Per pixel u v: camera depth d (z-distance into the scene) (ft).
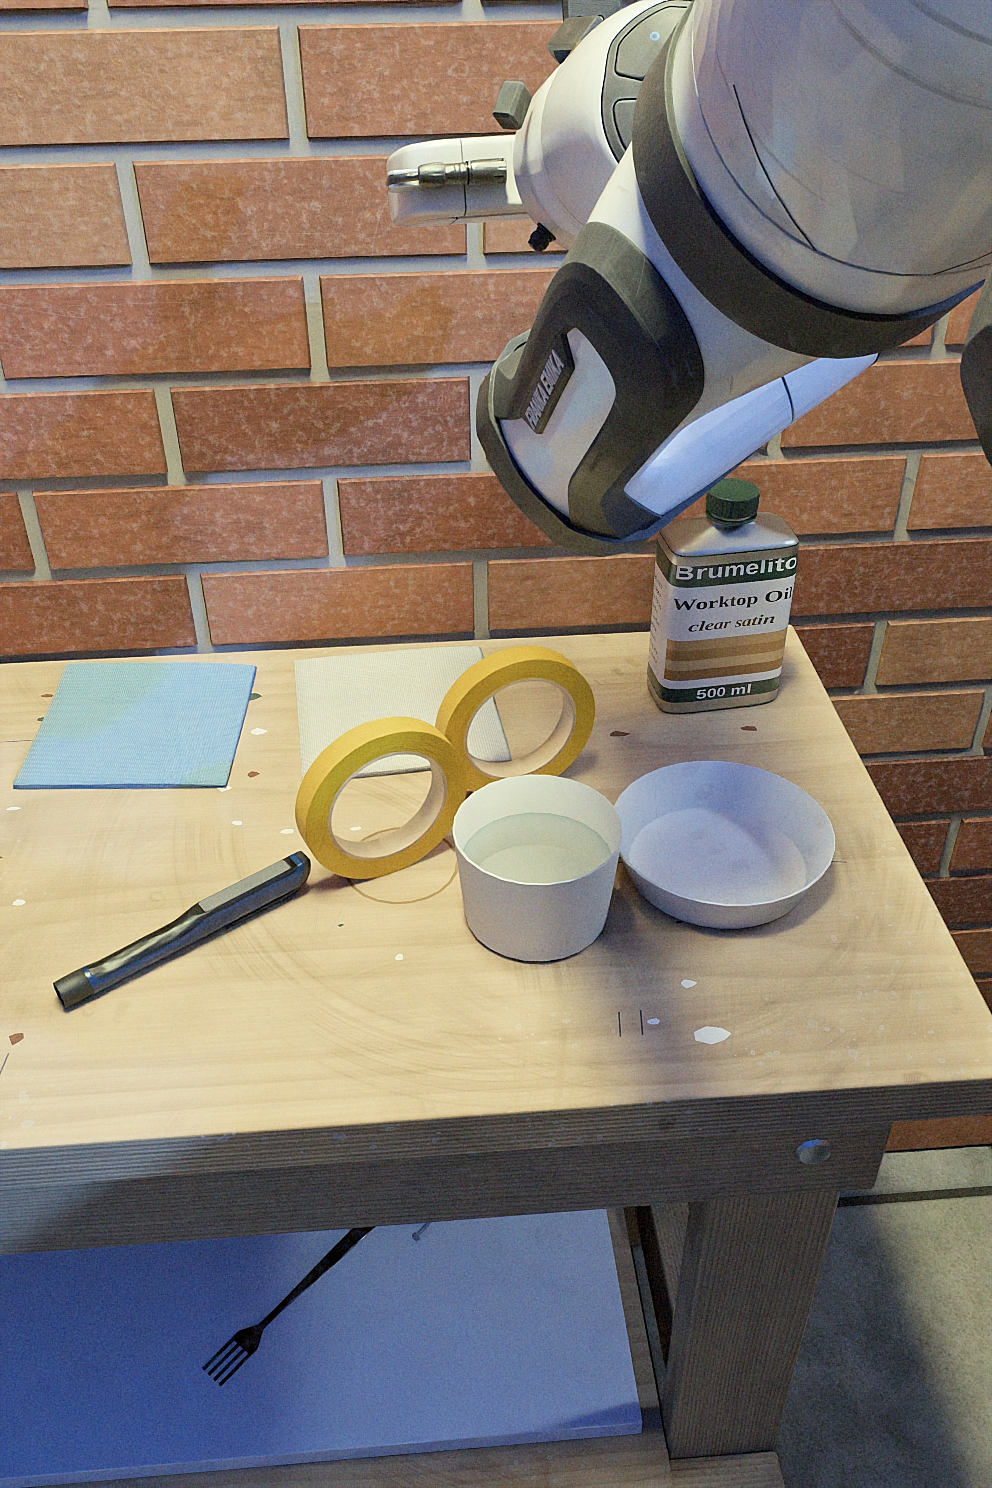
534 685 3.272
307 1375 3.528
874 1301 4.535
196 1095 2.252
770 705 3.193
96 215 2.751
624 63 1.507
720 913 2.496
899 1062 2.298
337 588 3.337
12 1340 3.614
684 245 1.115
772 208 0.986
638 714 3.166
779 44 0.821
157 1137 2.189
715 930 2.567
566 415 1.506
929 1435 4.165
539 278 2.905
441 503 3.215
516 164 1.997
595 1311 3.670
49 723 3.123
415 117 2.688
